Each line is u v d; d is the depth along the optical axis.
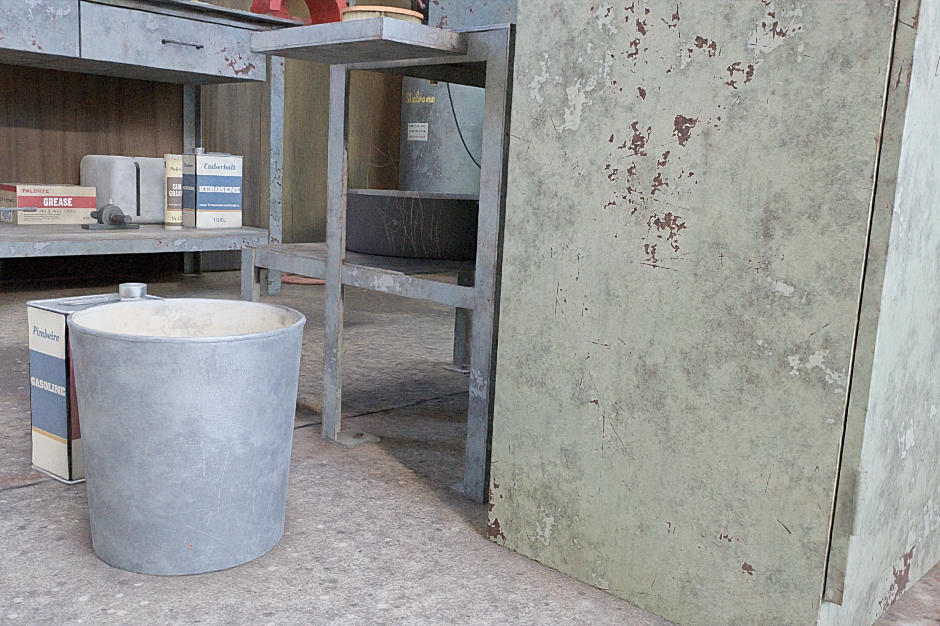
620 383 0.924
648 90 0.871
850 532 0.764
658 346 0.888
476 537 1.088
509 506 1.051
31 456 1.292
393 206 1.454
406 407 1.660
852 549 0.773
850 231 0.746
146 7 2.496
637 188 0.889
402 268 1.333
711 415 0.852
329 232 1.383
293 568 0.980
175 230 2.729
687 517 0.881
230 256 3.487
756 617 0.837
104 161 2.817
